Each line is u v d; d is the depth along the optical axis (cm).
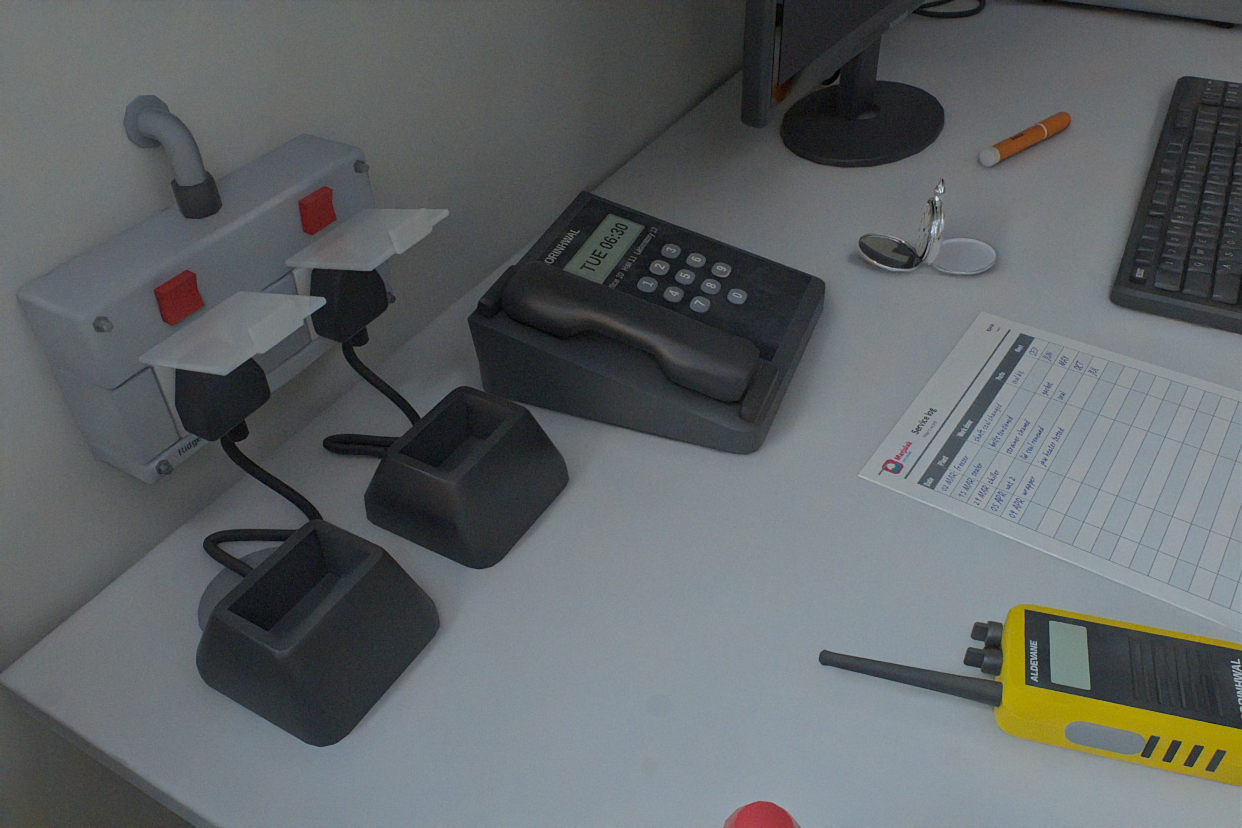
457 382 72.1
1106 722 46.5
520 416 60.9
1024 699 47.2
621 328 64.4
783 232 86.4
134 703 52.5
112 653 55.0
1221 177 86.6
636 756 49.1
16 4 45.9
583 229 76.3
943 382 70.0
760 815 37.9
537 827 46.5
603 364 65.9
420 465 57.9
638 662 53.3
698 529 60.4
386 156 69.9
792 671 52.5
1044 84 108.0
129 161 53.1
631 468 64.7
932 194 90.6
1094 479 62.2
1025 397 68.4
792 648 53.6
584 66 88.1
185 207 54.1
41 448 53.7
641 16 94.0
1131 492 61.3
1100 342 73.1
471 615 56.1
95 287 49.5
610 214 78.3
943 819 46.1
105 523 58.7
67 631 56.2
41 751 59.6
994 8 126.2
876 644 53.6
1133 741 46.5
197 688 53.0
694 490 63.0
